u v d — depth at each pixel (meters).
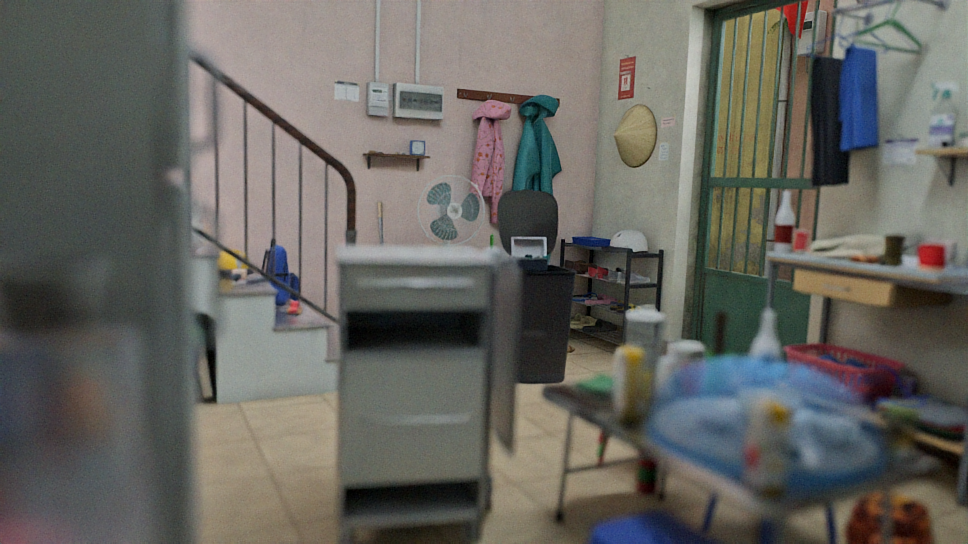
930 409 2.770
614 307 4.689
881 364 3.181
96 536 0.501
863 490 1.573
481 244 4.883
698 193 4.511
